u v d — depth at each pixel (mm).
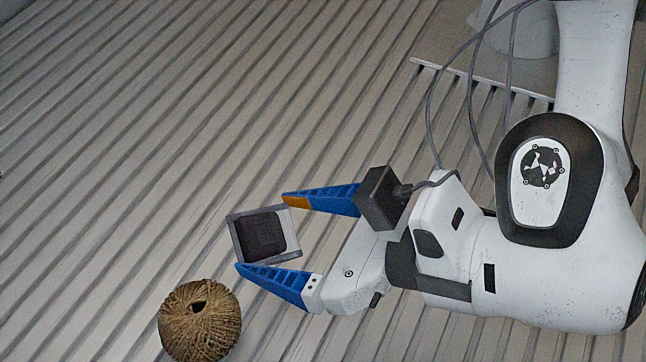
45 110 1035
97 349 766
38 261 845
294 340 799
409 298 833
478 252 585
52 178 947
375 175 615
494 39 1176
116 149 985
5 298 806
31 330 779
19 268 841
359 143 1017
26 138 992
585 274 540
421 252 592
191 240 878
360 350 781
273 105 1067
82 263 852
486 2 1179
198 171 962
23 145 982
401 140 1044
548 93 1105
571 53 663
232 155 987
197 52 1152
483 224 602
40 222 902
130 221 895
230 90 1092
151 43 1163
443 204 583
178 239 878
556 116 566
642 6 2687
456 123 1077
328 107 1072
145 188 939
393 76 1143
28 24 1184
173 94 1074
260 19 1228
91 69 1108
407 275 632
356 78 1124
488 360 780
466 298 590
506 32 1157
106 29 1185
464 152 1032
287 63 1143
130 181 958
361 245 664
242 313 807
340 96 1109
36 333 777
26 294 819
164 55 1142
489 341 797
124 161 986
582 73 659
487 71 1138
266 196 937
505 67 1148
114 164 965
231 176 961
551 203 544
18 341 782
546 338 803
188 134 1013
